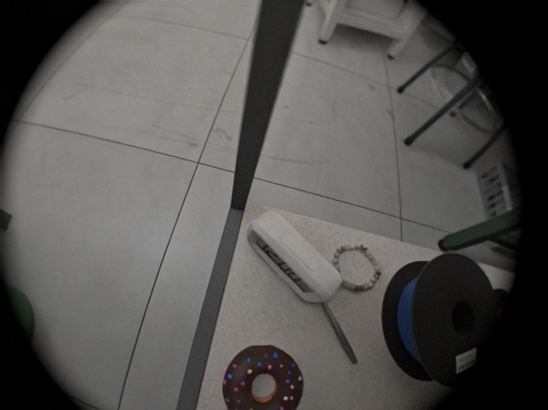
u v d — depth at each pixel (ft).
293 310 1.052
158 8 2.771
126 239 1.660
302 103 2.463
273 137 2.224
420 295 0.949
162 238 1.709
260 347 0.893
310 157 2.210
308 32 3.048
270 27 0.405
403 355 1.037
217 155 2.047
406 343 1.039
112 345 1.396
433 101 2.989
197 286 1.629
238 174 0.924
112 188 1.780
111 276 1.551
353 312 1.092
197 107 2.209
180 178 1.908
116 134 1.960
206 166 1.989
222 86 2.365
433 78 2.143
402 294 1.147
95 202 1.716
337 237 1.223
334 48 2.999
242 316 1.007
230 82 2.405
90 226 1.645
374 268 1.176
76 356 1.322
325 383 0.955
